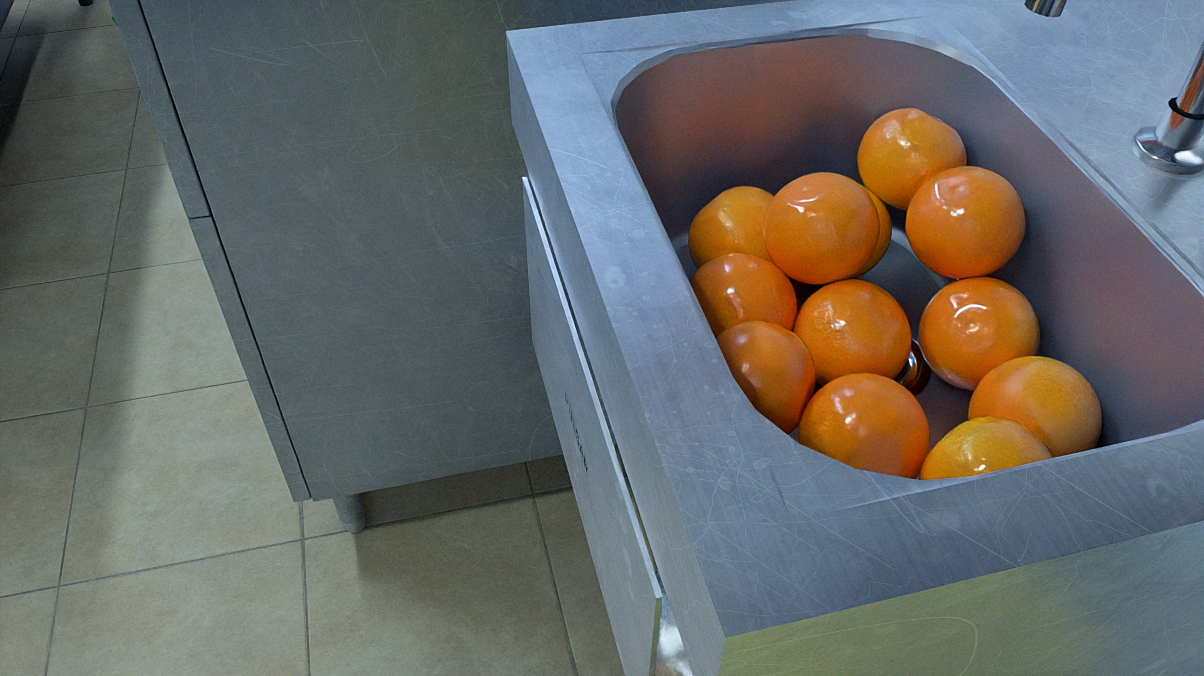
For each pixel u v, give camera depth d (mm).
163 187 1954
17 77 2252
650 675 481
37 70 2274
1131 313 512
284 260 985
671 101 637
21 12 2480
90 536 1374
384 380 1142
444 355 1138
